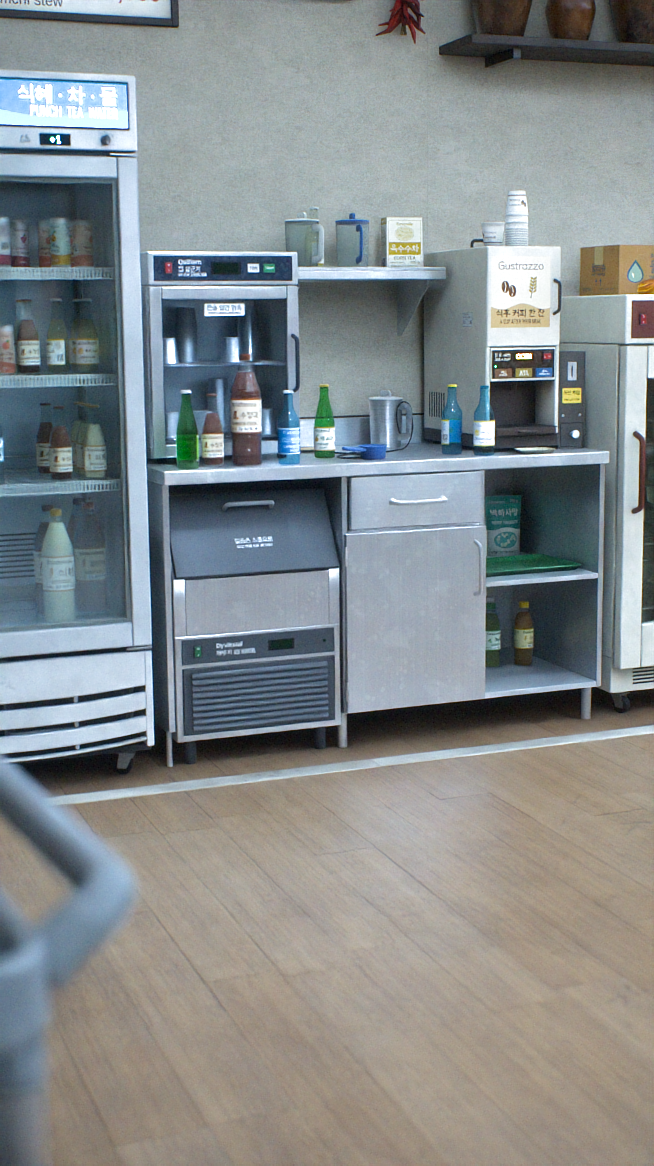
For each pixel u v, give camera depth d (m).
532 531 5.175
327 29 4.848
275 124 4.834
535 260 4.657
